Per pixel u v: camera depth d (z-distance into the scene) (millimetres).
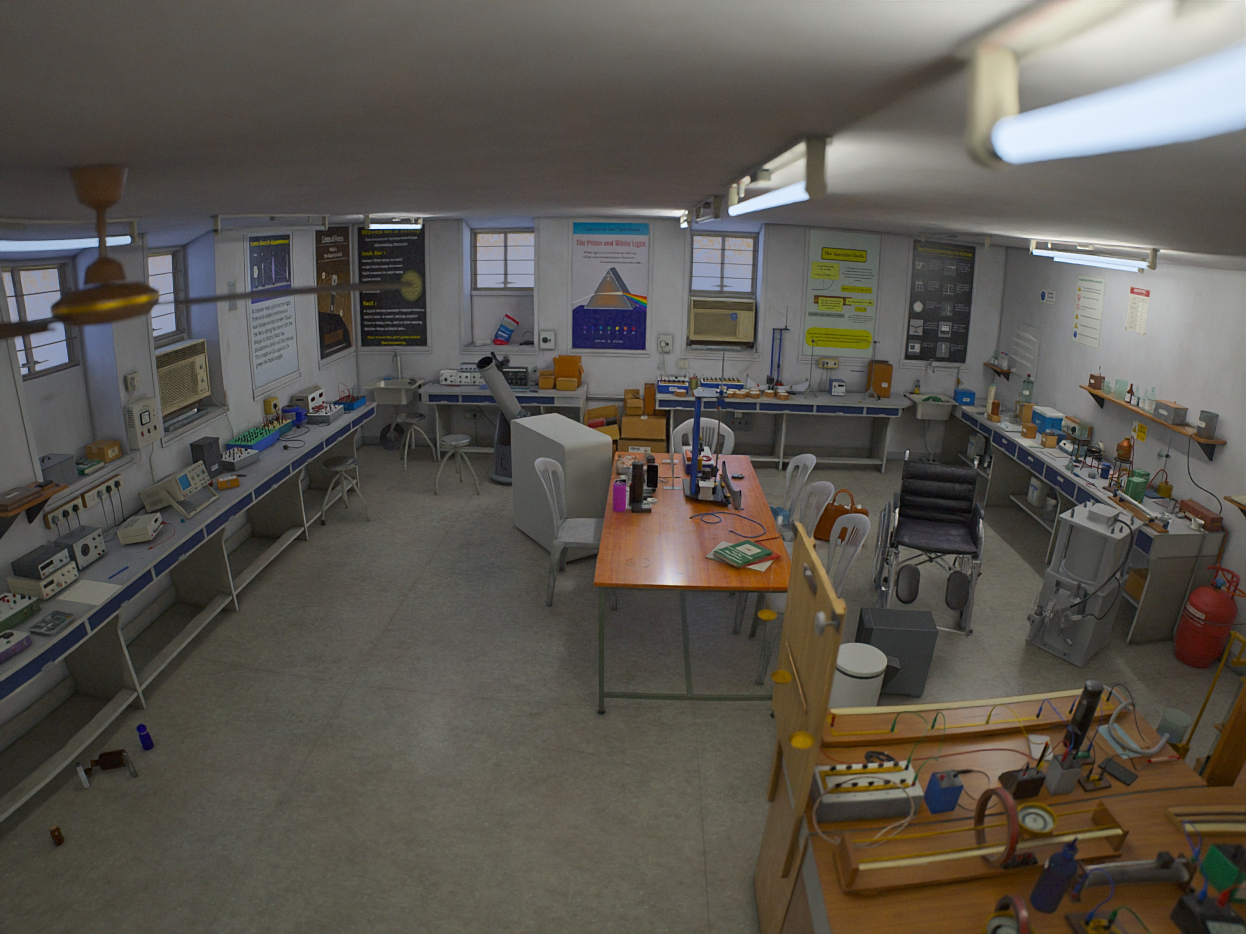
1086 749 1818
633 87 750
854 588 4599
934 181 1504
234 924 1894
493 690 3477
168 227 3281
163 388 3979
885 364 6858
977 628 4036
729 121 962
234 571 4504
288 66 546
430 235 6799
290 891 2080
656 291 6909
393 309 7033
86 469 3154
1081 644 3515
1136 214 1421
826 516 5286
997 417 6125
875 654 3077
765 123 958
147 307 1029
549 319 7027
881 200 2336
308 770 2750
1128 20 345
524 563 4900
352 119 874
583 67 652
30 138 675
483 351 7140
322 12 413
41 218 1684
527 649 3863
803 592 1786
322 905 2047
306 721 3082
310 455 5025
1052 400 5795
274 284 5303
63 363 3264
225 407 4672
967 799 1693
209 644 3601
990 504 6033
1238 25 342
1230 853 1294
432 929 2026
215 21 391
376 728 3102
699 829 2590
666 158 1492
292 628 3885
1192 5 243
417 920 2056
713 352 7059
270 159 1188
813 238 6685
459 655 3768
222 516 3790
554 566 4270
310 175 1581
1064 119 341
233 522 4834
